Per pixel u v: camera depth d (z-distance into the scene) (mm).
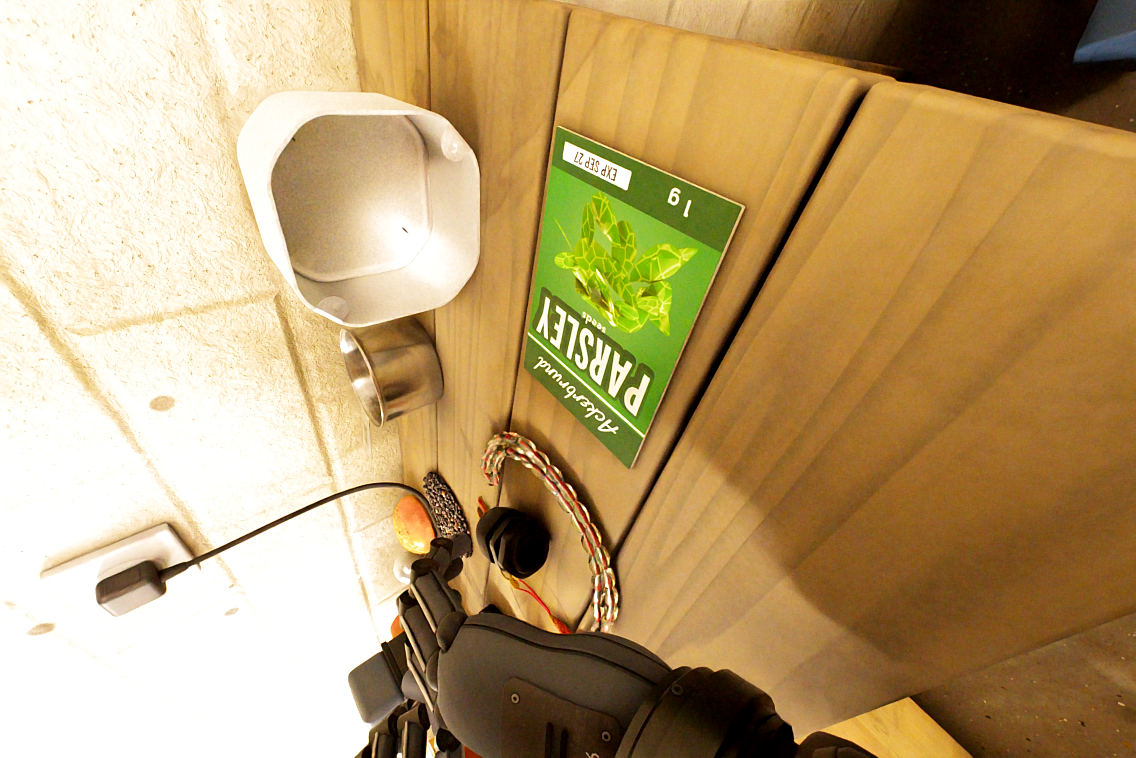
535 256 200
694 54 117
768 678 170
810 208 107
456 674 156
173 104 245
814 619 144
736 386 139
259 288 331
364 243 249
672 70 123
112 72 224
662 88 126
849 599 132
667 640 216
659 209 137
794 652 156
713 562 173
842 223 103
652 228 142
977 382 93
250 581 522
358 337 312
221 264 306
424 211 261
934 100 85
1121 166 71
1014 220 81
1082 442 84
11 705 419
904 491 111
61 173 234
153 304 295
